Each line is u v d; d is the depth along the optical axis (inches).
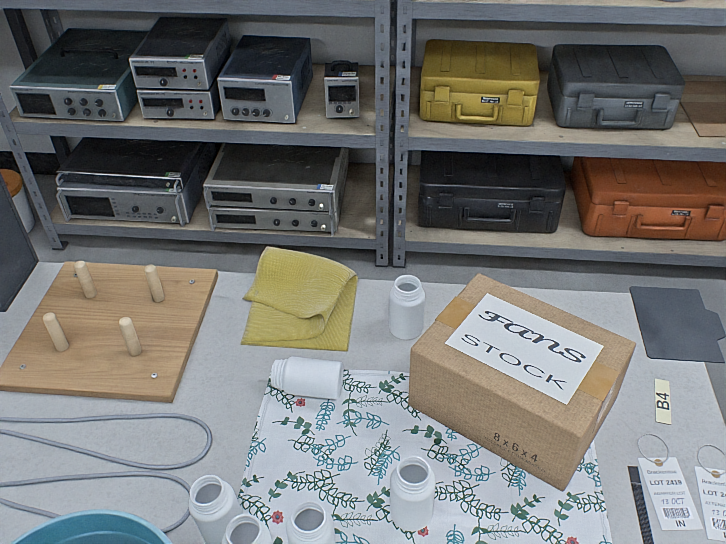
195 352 37.89
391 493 29.19
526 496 31.30
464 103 81.55
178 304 39.77
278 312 39.68
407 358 37.38
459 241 92.02
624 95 79.00
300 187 89.28
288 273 41.12
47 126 85.35
